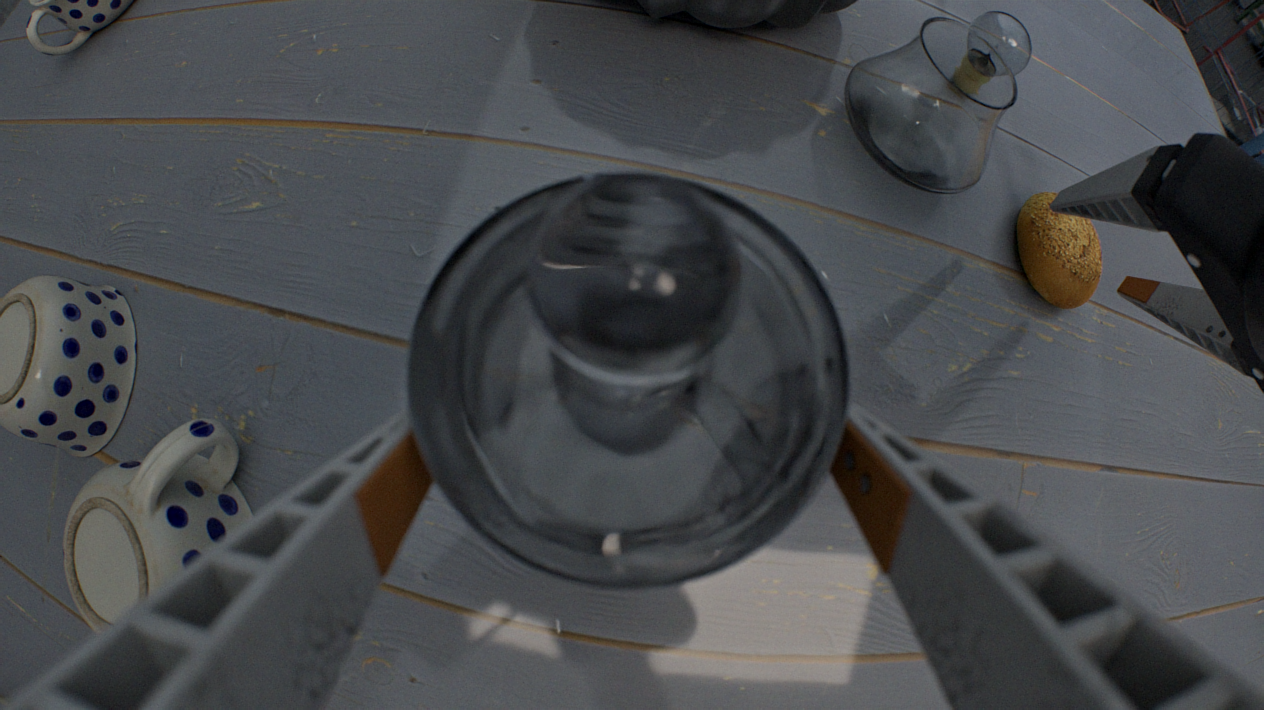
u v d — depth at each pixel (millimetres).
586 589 215
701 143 268
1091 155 313
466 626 205
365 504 66
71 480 185
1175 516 252
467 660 201
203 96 249
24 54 244
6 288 201
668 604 217
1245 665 229
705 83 278
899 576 68
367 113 255
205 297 222
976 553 50
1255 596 245
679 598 218
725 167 266
